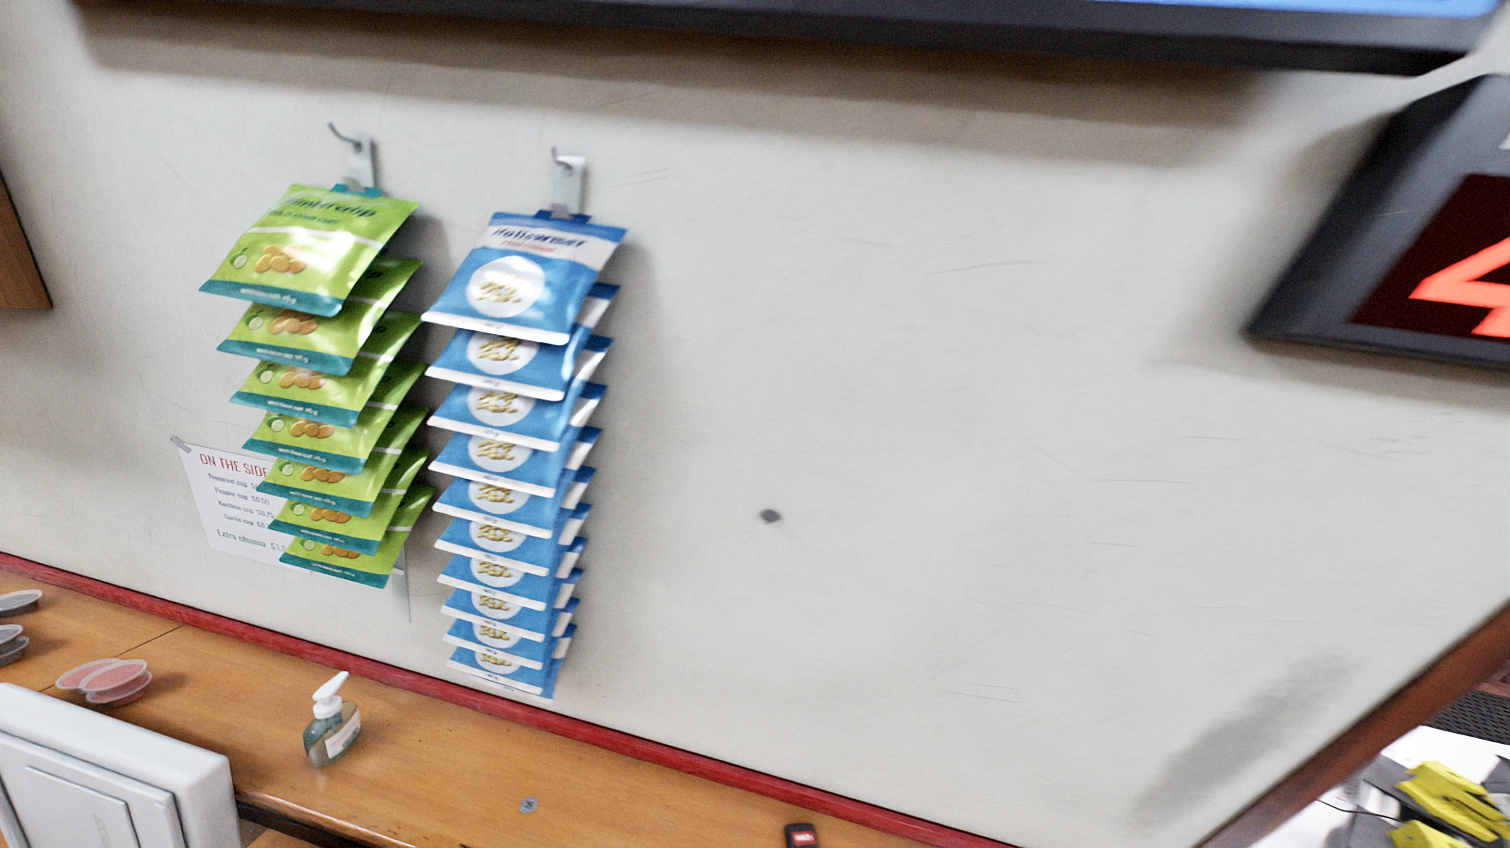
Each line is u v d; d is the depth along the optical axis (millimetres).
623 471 567
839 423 489
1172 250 377
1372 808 726
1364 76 319
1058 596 514
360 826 613
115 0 472
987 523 498
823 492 523
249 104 486
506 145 450
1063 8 284
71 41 499
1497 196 295
